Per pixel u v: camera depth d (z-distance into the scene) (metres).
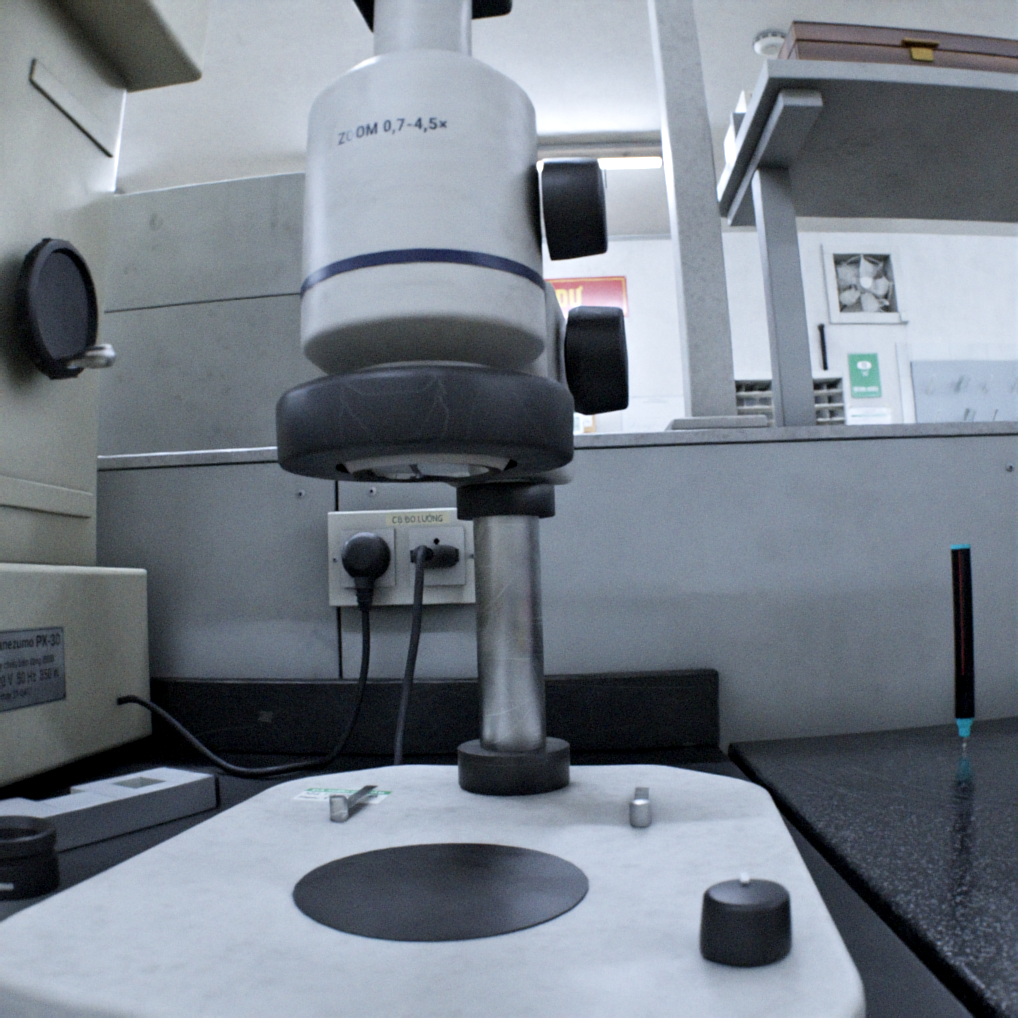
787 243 0.750
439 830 0.336
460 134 0.256
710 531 0.698
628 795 0.383
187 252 0.896
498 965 0.207
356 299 0.252
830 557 0.690
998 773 0.483
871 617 0.683
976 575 0.680
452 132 0.255
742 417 0.713
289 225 0.891
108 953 0.203
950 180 0.800
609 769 0.440
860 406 3.869
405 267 0.249
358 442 0.239
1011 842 0.355
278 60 2.462
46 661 0.521
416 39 0.280
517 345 0.269
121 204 0.908
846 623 0.684
